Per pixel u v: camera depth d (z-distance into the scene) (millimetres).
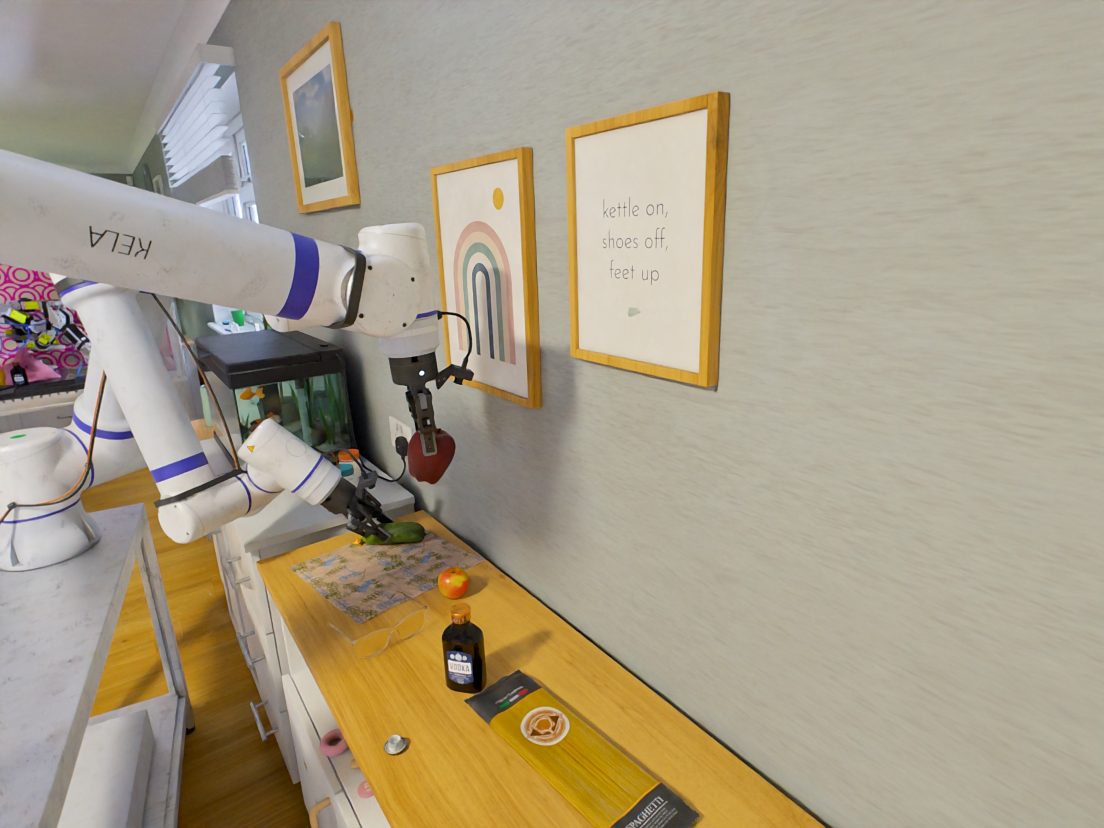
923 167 528
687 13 690
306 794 1477
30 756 866
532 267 1010
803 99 601
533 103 943
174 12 2614
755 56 633
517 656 1026
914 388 568
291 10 1754
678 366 780
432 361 973
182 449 1189
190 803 1643
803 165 614
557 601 1167
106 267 569
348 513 1335
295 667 1446
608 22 788
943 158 514
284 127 2024
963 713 587
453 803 766
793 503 698
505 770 810
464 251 1172
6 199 507
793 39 598
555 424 1059
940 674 598
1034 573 518
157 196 597
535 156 964
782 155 630
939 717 607
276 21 1883
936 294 538
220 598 2584
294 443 1282
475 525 1401
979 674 569
